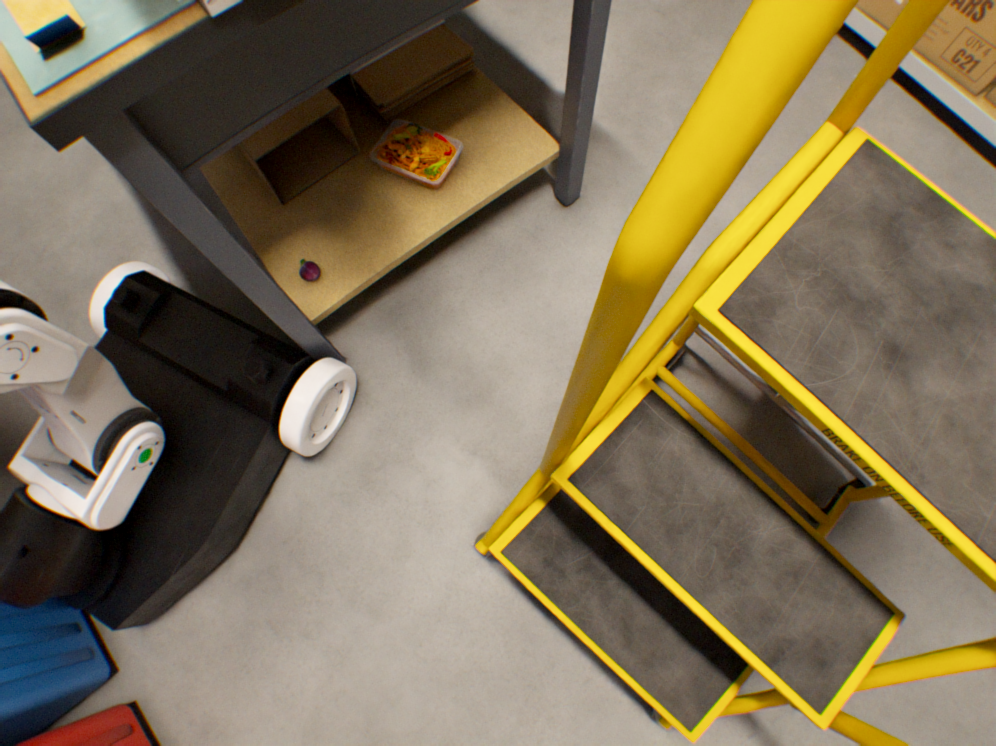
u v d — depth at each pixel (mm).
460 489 1173
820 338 442
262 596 1109
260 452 1045
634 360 585
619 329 259
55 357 665
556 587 843
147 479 1012
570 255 1326
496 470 1184
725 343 459
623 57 1511
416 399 1229
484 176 1177
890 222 474
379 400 1229
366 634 1088
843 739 1011
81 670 963
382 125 1222
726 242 473
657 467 657
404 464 1189
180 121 573
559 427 488
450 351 1260
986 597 1084
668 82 1484
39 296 1317
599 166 1400
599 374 324
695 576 620
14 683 829
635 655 811
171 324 1081
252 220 1155
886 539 1126
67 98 423
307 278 1080
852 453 424
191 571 1010
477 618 1097
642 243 199
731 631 601
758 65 144
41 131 425
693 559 625
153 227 1369
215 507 997
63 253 1353
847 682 582
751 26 141
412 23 678
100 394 820
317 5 572
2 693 802
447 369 1248
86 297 1313
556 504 880
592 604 835
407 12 659
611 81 1484
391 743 1025
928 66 1364
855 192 484
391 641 1084
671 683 798
